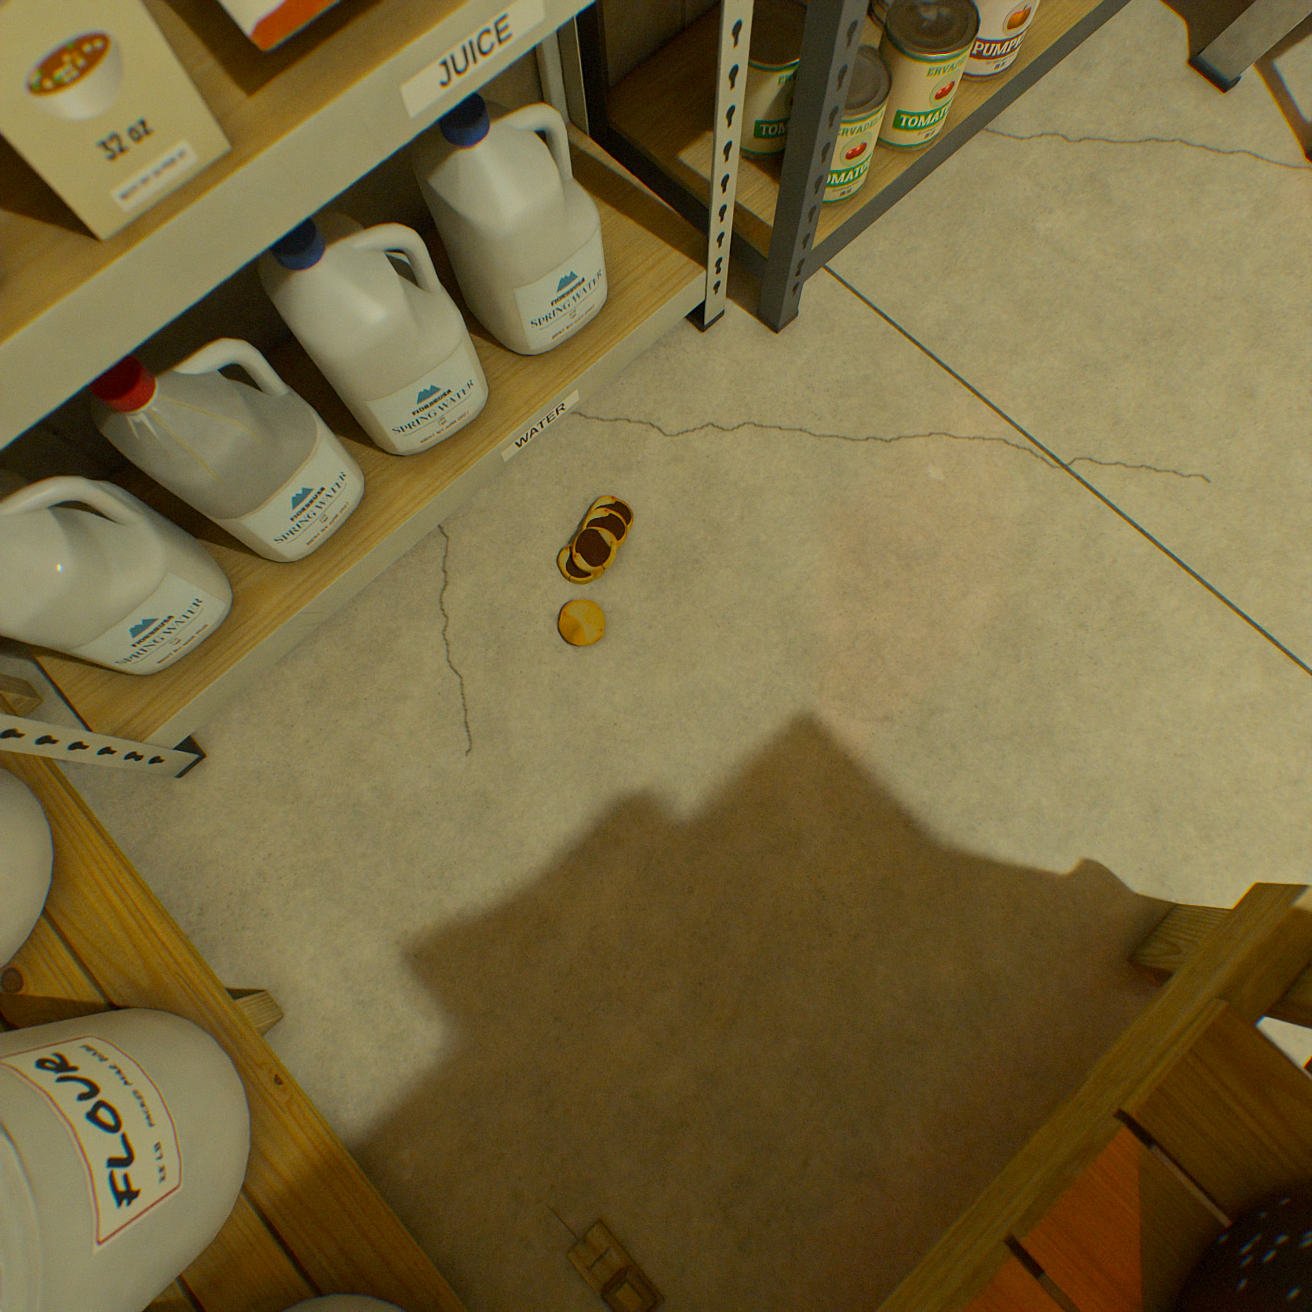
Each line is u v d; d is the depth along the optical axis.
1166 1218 0.575
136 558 0.721
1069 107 1.092
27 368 0.459
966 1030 0.832
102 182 0.431
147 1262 0.596
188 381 0.660
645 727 0.916
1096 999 0.834
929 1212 0.795
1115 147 1.075
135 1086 0.635
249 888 0.889
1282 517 0.948
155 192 0.454
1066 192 1.061
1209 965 0.659
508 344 0.891
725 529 0.968
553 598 0.955
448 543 0.976
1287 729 0.891
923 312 1.027
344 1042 0.850
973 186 1.068
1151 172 1.064
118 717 0.825
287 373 0.911
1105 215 1.051
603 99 0.954
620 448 0.997
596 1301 0.787
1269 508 0.951
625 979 0.854
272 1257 0.732
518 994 0.855
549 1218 0.805
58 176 0.414
